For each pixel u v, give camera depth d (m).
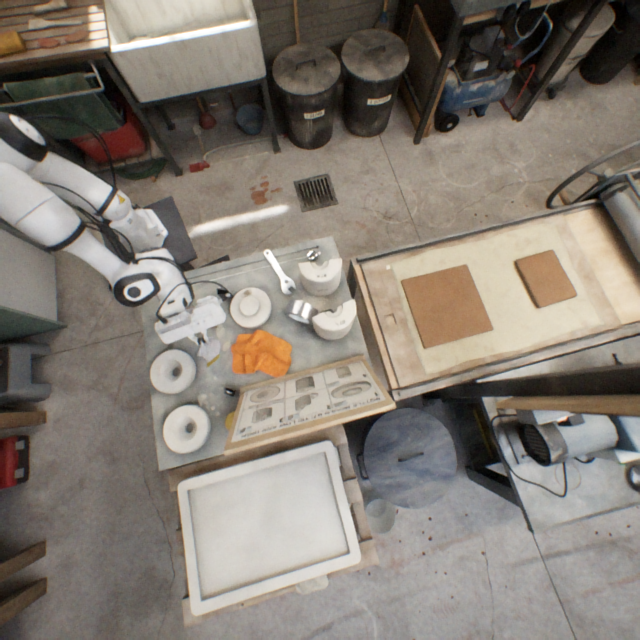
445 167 2.405
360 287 1.232
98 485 1.832
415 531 1.760
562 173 2.384
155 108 2.300
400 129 2.505
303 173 2.398
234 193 2.355
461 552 1.732
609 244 1.292
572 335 1.183
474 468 1.726
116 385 1.984
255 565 0.995
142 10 1.827
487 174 2.386
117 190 1.021
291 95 2.002
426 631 1.642
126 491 1.823
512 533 1.755
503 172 2.390
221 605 0.953
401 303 1.220
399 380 1.143
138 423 1.922
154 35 1.929
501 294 1.227
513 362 1.142
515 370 1.385
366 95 2.118
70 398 1.965
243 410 0.993
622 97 2.569
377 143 2.469
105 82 2.178
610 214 1.280
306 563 0.994
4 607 1.506
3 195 0.672
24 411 1.946
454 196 2.336
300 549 1.005
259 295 1.207
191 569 0.978
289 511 1.034
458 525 1.766
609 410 0.592
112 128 1.870
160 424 1.116
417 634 1.639
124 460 1.867
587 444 1.055
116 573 1.718
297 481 1.058
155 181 2.389
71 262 2.214
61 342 2.060
